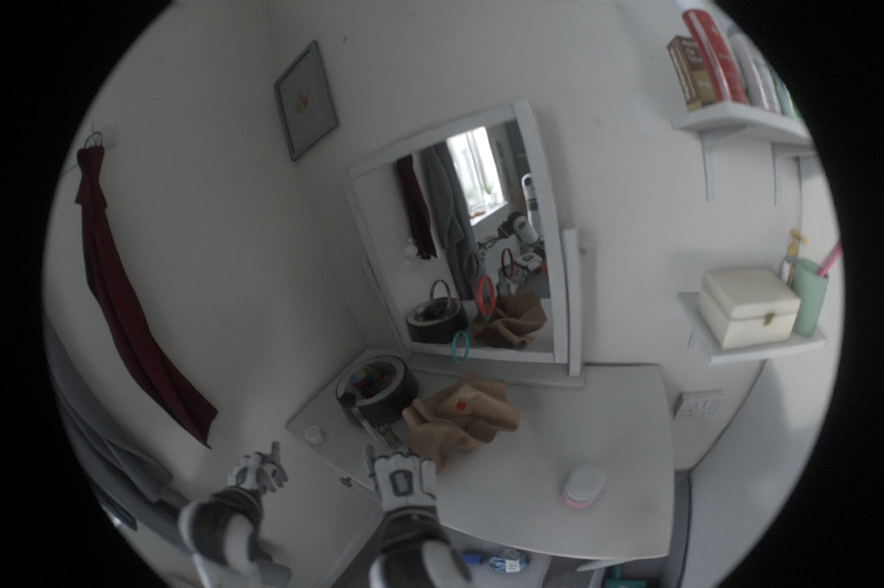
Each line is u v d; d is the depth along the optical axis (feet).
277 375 1.984
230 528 0.307
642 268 1.255
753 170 0.529
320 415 1.969
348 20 1.110
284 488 1.759
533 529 0.807
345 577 1.801
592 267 1.425
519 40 0.897
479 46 1.009
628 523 0.619
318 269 2.460
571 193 1.279
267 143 1.805
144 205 0.875
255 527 0.434
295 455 1.981
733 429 1.033
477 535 0.859
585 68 0.844
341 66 1.392
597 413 1.300
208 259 1.458
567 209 1.337
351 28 1.155
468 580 0.344
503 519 0.908
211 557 0.191
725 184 0.714
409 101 1.391
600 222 1.273
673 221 1.024
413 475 0.834
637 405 1.207
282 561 1.329
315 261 2.427
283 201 2.063
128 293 0.716
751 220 0.672
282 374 2.031
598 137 1.038
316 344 2.404
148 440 0.750
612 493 0.810
